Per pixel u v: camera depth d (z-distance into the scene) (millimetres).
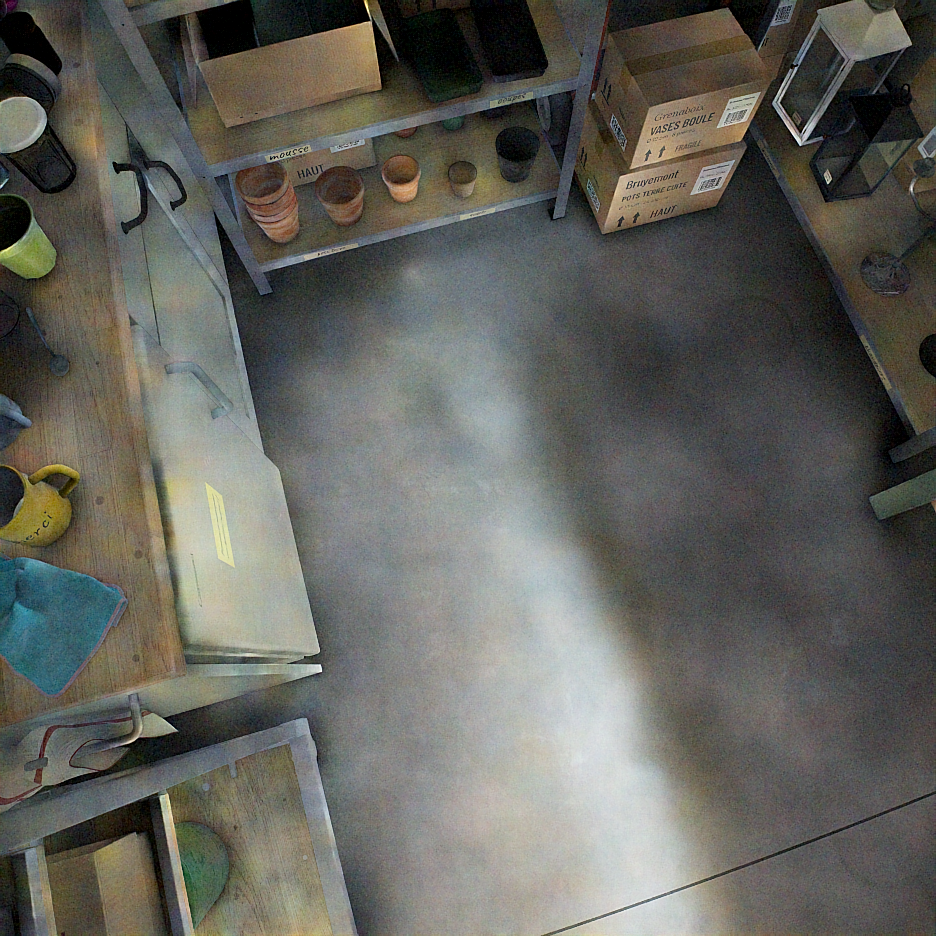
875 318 1731
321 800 1356
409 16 1531
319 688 1599
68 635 760
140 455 829
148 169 1294
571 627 1637
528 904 1461
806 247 1944
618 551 1690
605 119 1760
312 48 1318
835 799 1516
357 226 1821
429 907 1461
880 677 1594
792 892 1461
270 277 1925
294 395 1818
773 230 1962
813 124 1812
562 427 1786
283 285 1917
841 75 1655
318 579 1675
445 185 1858
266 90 1356
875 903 1450
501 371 1834
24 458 825
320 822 1343
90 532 798
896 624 1630
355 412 1803
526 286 1910
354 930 1297
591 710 1581
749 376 1826
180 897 698
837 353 1844
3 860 504
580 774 1540
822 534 1698
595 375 1829
